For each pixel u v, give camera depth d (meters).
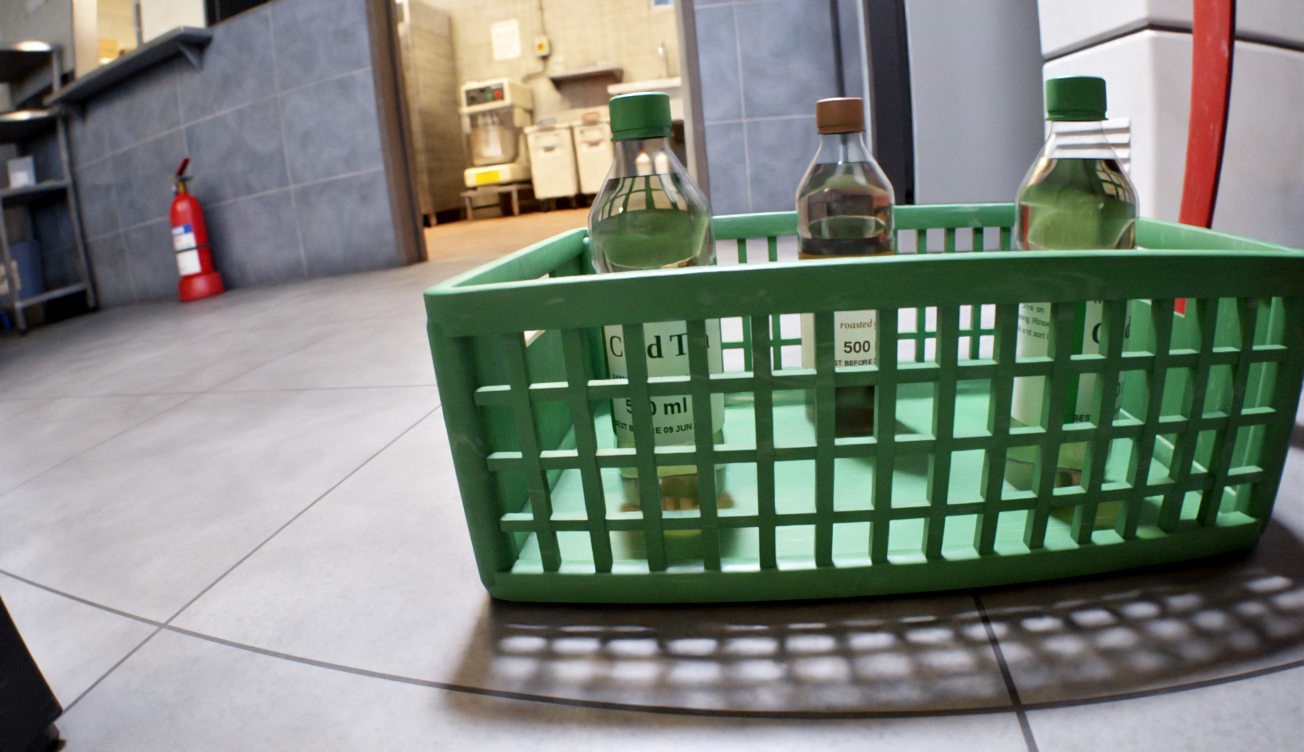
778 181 1.693
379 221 1.943
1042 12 0.773
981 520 0.252
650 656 0.253
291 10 1.763
